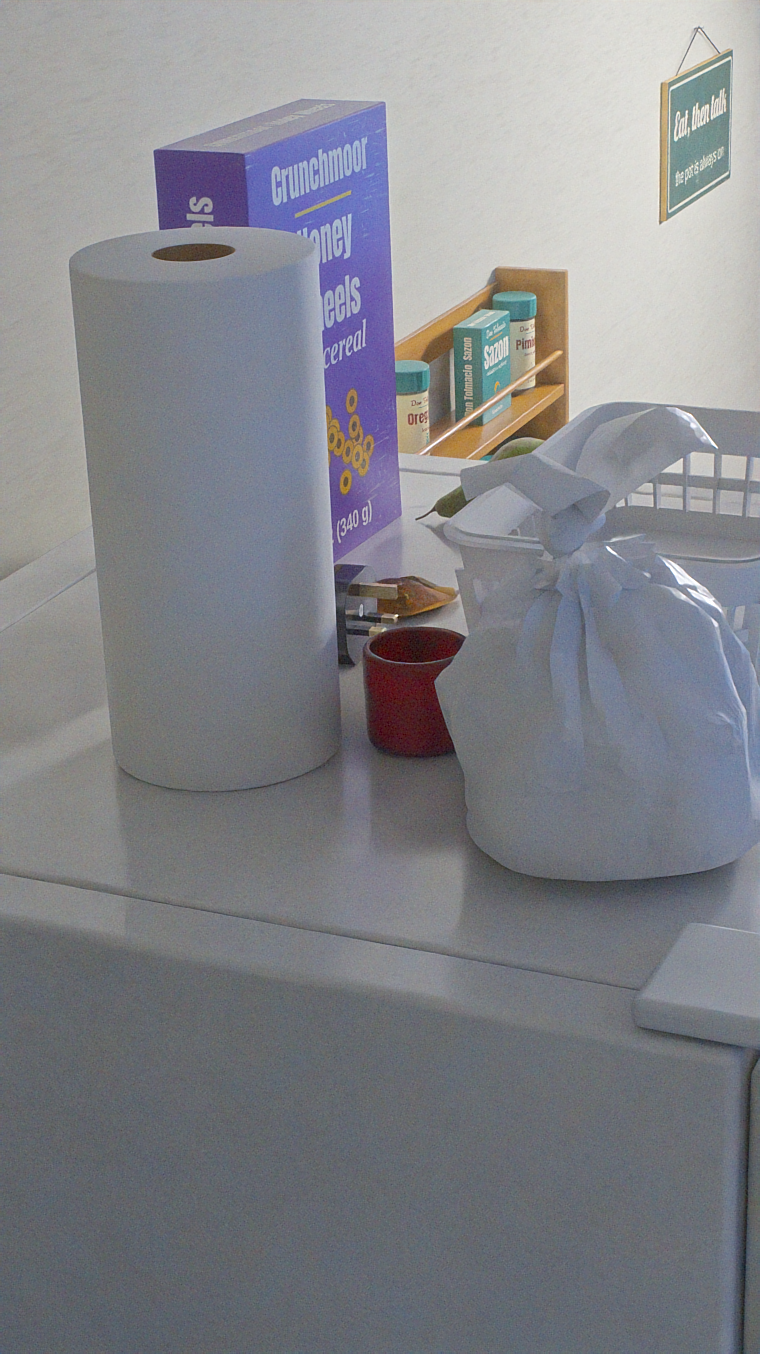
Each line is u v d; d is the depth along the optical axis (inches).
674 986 40.22
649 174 118.78
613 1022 40.41
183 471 46.89
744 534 62.37
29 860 47.09
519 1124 41.59
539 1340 43.27
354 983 42.11
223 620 48.14
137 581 48.27
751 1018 39.18
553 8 103.43
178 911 44.83
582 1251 42.07
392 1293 44.34
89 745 52.20
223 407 46.42
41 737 52.73
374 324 62.65
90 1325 48.12
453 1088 41.91
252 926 44.15
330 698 50.54
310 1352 45.81
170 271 46.13
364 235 61.38
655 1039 39.91
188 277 45.57
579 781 44.18
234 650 48.42
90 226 70.42
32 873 46.64
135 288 45.63
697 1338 41.72
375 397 63.34
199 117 75.65
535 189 104.26
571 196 108.65
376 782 49.77
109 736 52.61
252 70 78.54
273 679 48.98
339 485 62.12
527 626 43.99
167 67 73.38
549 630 43.95
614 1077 40.36
